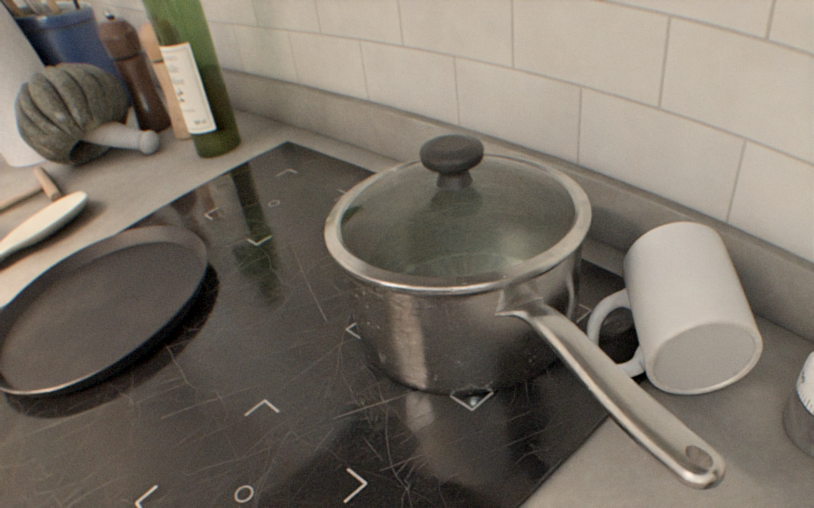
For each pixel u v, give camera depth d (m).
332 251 0.356
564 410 0.408
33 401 0.415
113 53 0.647
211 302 0.482
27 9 0.724
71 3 0.741
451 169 0.341
